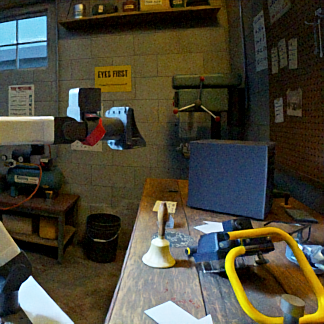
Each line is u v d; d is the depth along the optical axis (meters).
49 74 2.938
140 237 0.823
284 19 1.108
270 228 0.494
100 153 2.696
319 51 0.856
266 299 0.461
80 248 2.642
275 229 0.491
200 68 2.301
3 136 0.558
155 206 1.108
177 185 1.442
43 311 0.576
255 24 1.524
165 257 0.638
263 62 1.440
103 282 2.018
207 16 2.239
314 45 0.885
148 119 2.503
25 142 0.577
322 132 0.850
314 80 0.896
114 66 2.641
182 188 1.375
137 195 2.531
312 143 0.912
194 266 0.618
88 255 2.423
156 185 1.468
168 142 2.421
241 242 0.495
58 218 2.494
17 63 3.199
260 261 0.468
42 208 2.413
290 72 1.085
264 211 0.833
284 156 1.149
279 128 1.212
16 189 2.749
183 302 0.487
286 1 1.071
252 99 1.665
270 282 0.511
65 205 2.454
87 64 2.762
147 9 2.295
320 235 0.698
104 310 1.673
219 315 0.436
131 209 2.551
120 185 2.604
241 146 0.907
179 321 0.431
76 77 2.811
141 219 0.978
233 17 2.001
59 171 2.601
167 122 2.428
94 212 2.708
